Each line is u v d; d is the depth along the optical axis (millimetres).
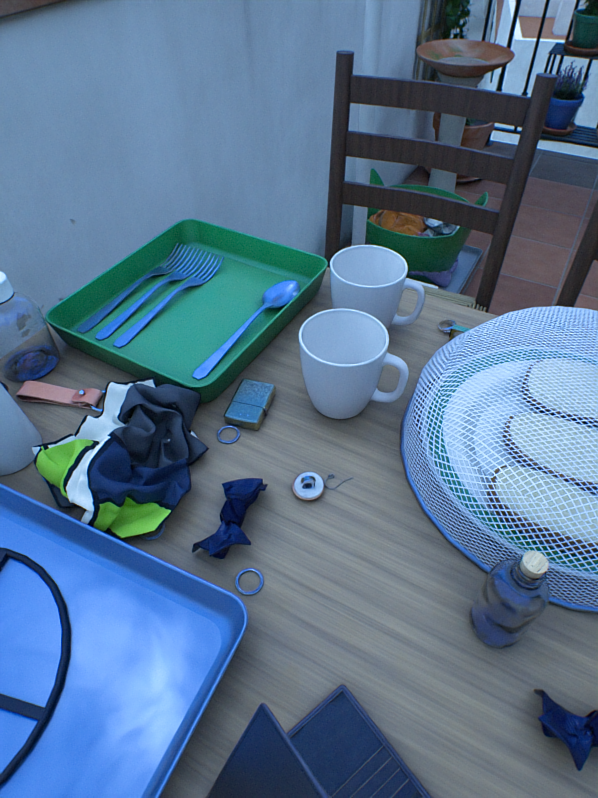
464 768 335
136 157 1028
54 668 378
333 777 330
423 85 965
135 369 565
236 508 439
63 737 348
